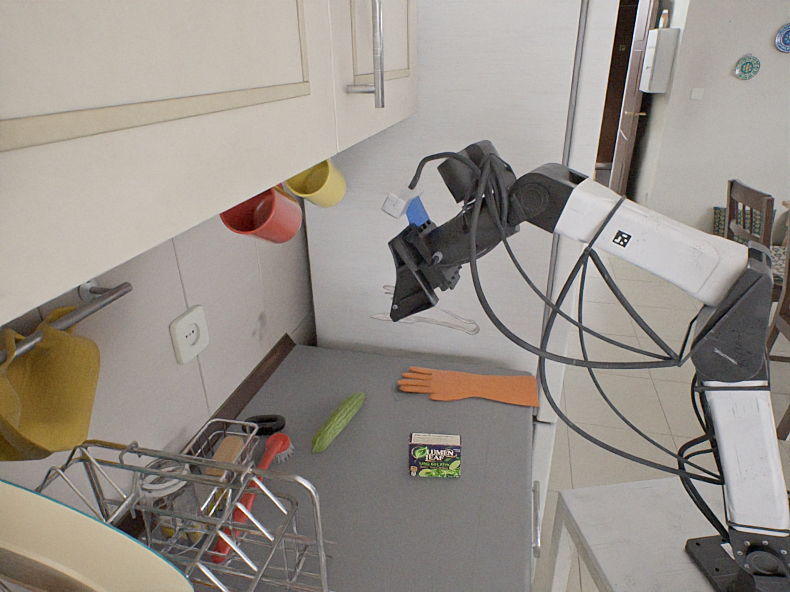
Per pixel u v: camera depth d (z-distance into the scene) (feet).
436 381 3.662
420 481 2.844
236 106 1.222
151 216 0.983
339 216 3.879
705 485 2.735
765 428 1.781
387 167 3.635
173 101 1.005
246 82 1.268
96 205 0.854
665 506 2.612
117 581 1.122
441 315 4.027
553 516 6.226
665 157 13.786
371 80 2.227
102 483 2.379
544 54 3.118
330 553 2.439
